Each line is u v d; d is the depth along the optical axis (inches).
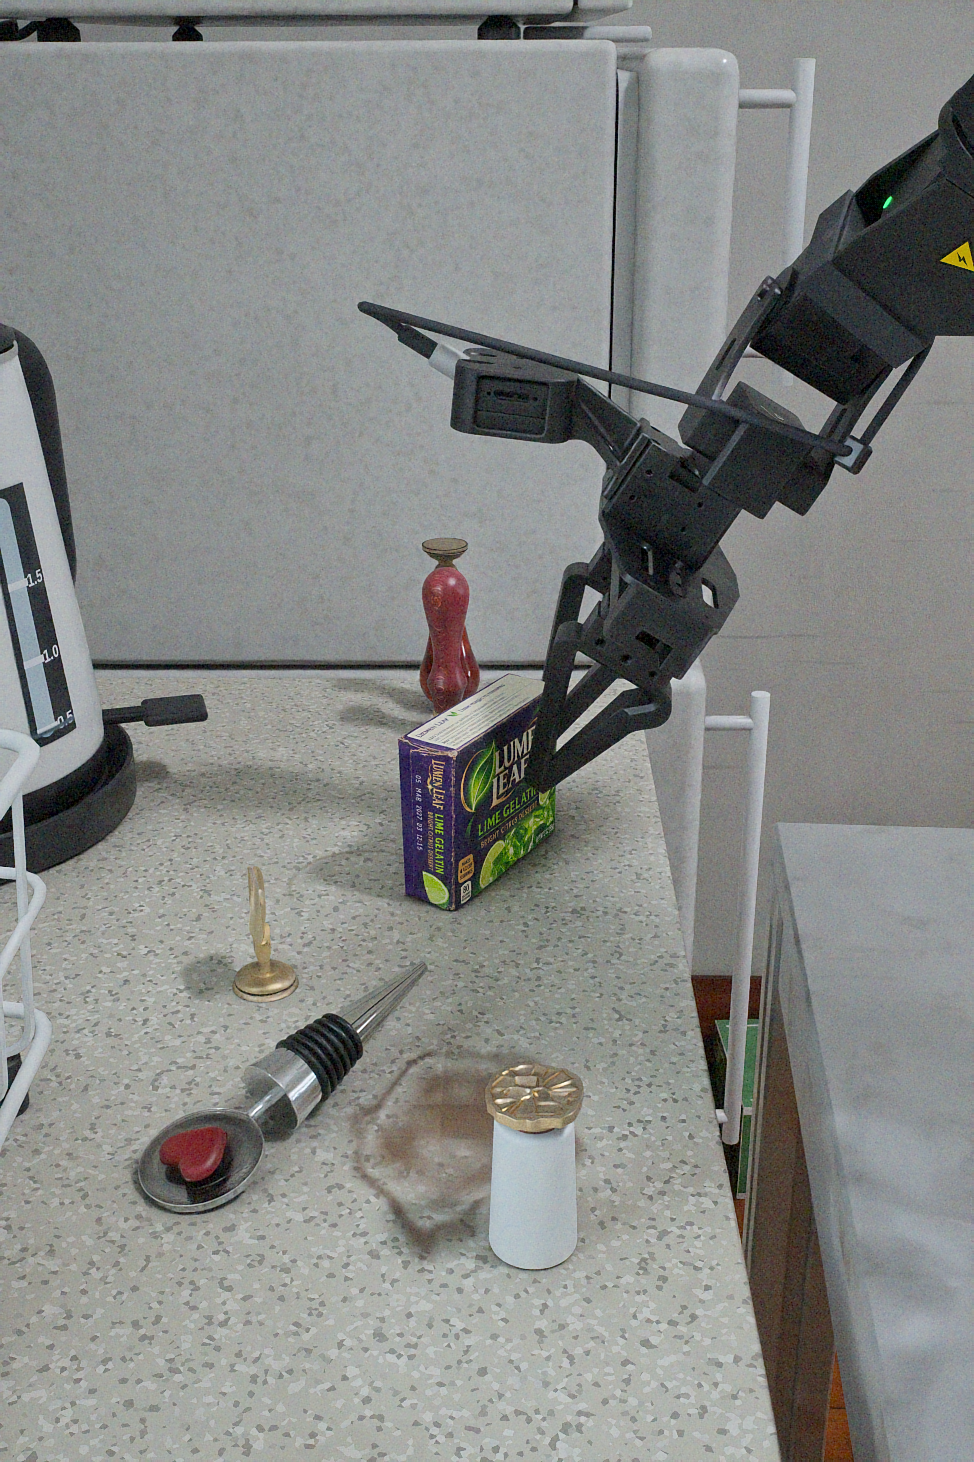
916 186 21.30
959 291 21.78
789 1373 28.25
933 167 21.02
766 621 71.08
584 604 36.35
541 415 24.05
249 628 36.71
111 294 33.78
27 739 19.91
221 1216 19.06
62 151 32.67
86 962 24.39
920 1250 16.34
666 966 24.21
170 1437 16.03
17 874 19.55
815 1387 27.97
